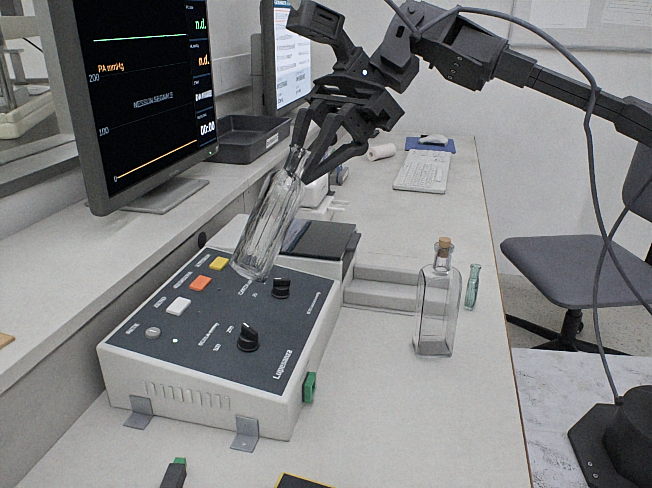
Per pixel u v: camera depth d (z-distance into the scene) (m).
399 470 0.533
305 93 1.674
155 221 0.806
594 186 0.524
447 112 2.082
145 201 0.866
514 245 1.748
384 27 1.995
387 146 1.696
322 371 0.682
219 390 0.554
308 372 0.619
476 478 0.524
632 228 2.110
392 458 0.548
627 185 1.734
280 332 0.647
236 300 0.696
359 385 0.657
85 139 0.670
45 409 0.537
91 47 0.648
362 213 1.231
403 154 1.766
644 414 0.591
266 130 1.402
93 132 0.673
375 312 0.820
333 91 0.563
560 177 2.089
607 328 2.103
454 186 1.438
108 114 0.698
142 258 0.683
